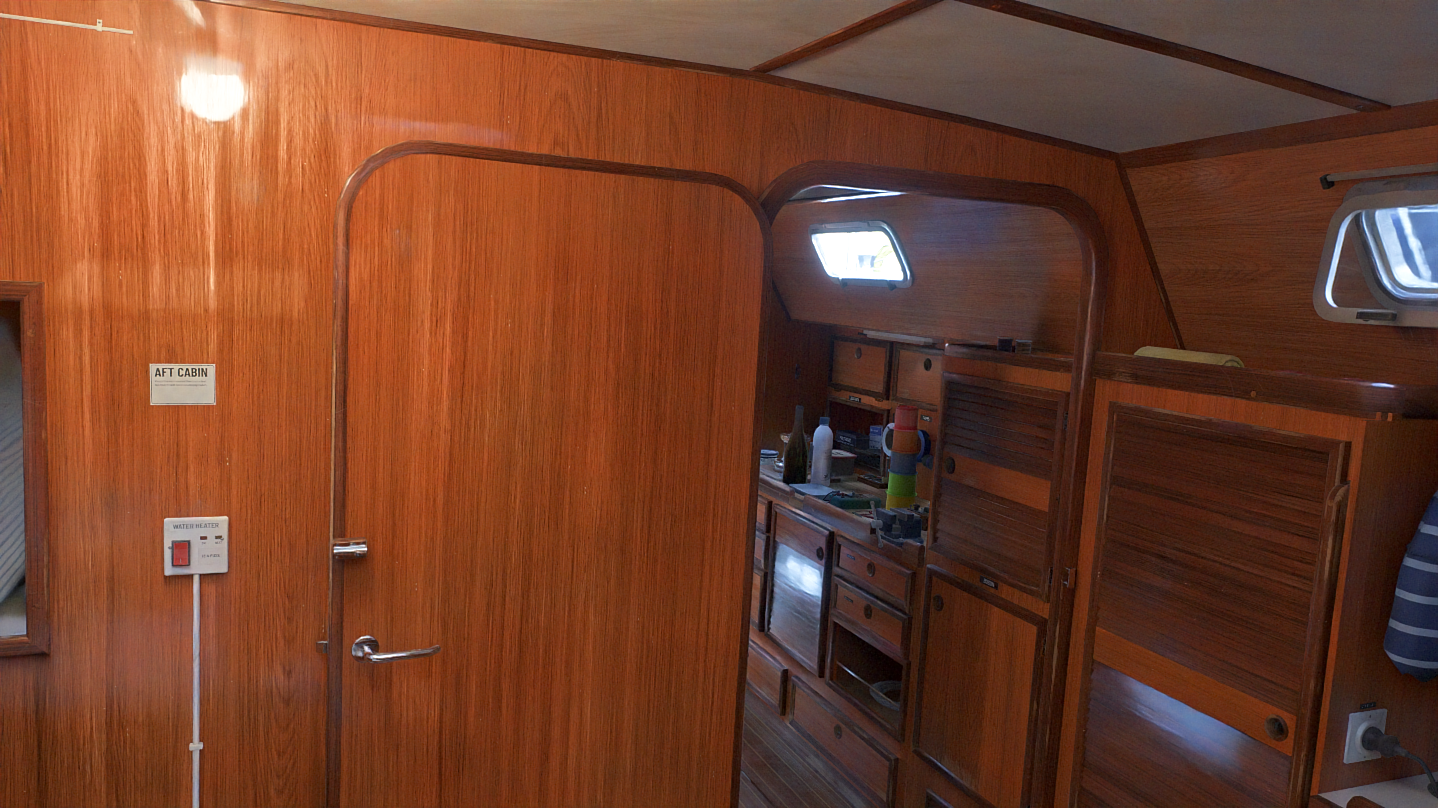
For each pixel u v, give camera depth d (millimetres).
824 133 1883
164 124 1486
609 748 1807
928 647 2739
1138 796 2057
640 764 1841
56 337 1469
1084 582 2213
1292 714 1746
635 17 1474
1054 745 2275
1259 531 1810
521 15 1506
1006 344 2636
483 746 1695
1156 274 2216
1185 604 1954
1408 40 1230
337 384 1512
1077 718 2201
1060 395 2277
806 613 3378
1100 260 2151
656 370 1756
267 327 1571
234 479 1581
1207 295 2117
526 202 1612
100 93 1452
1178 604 1966
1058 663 2249
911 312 3232
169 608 1570
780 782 3297
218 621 1599
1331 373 1913
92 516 1515
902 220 2995
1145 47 1369
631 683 1811
